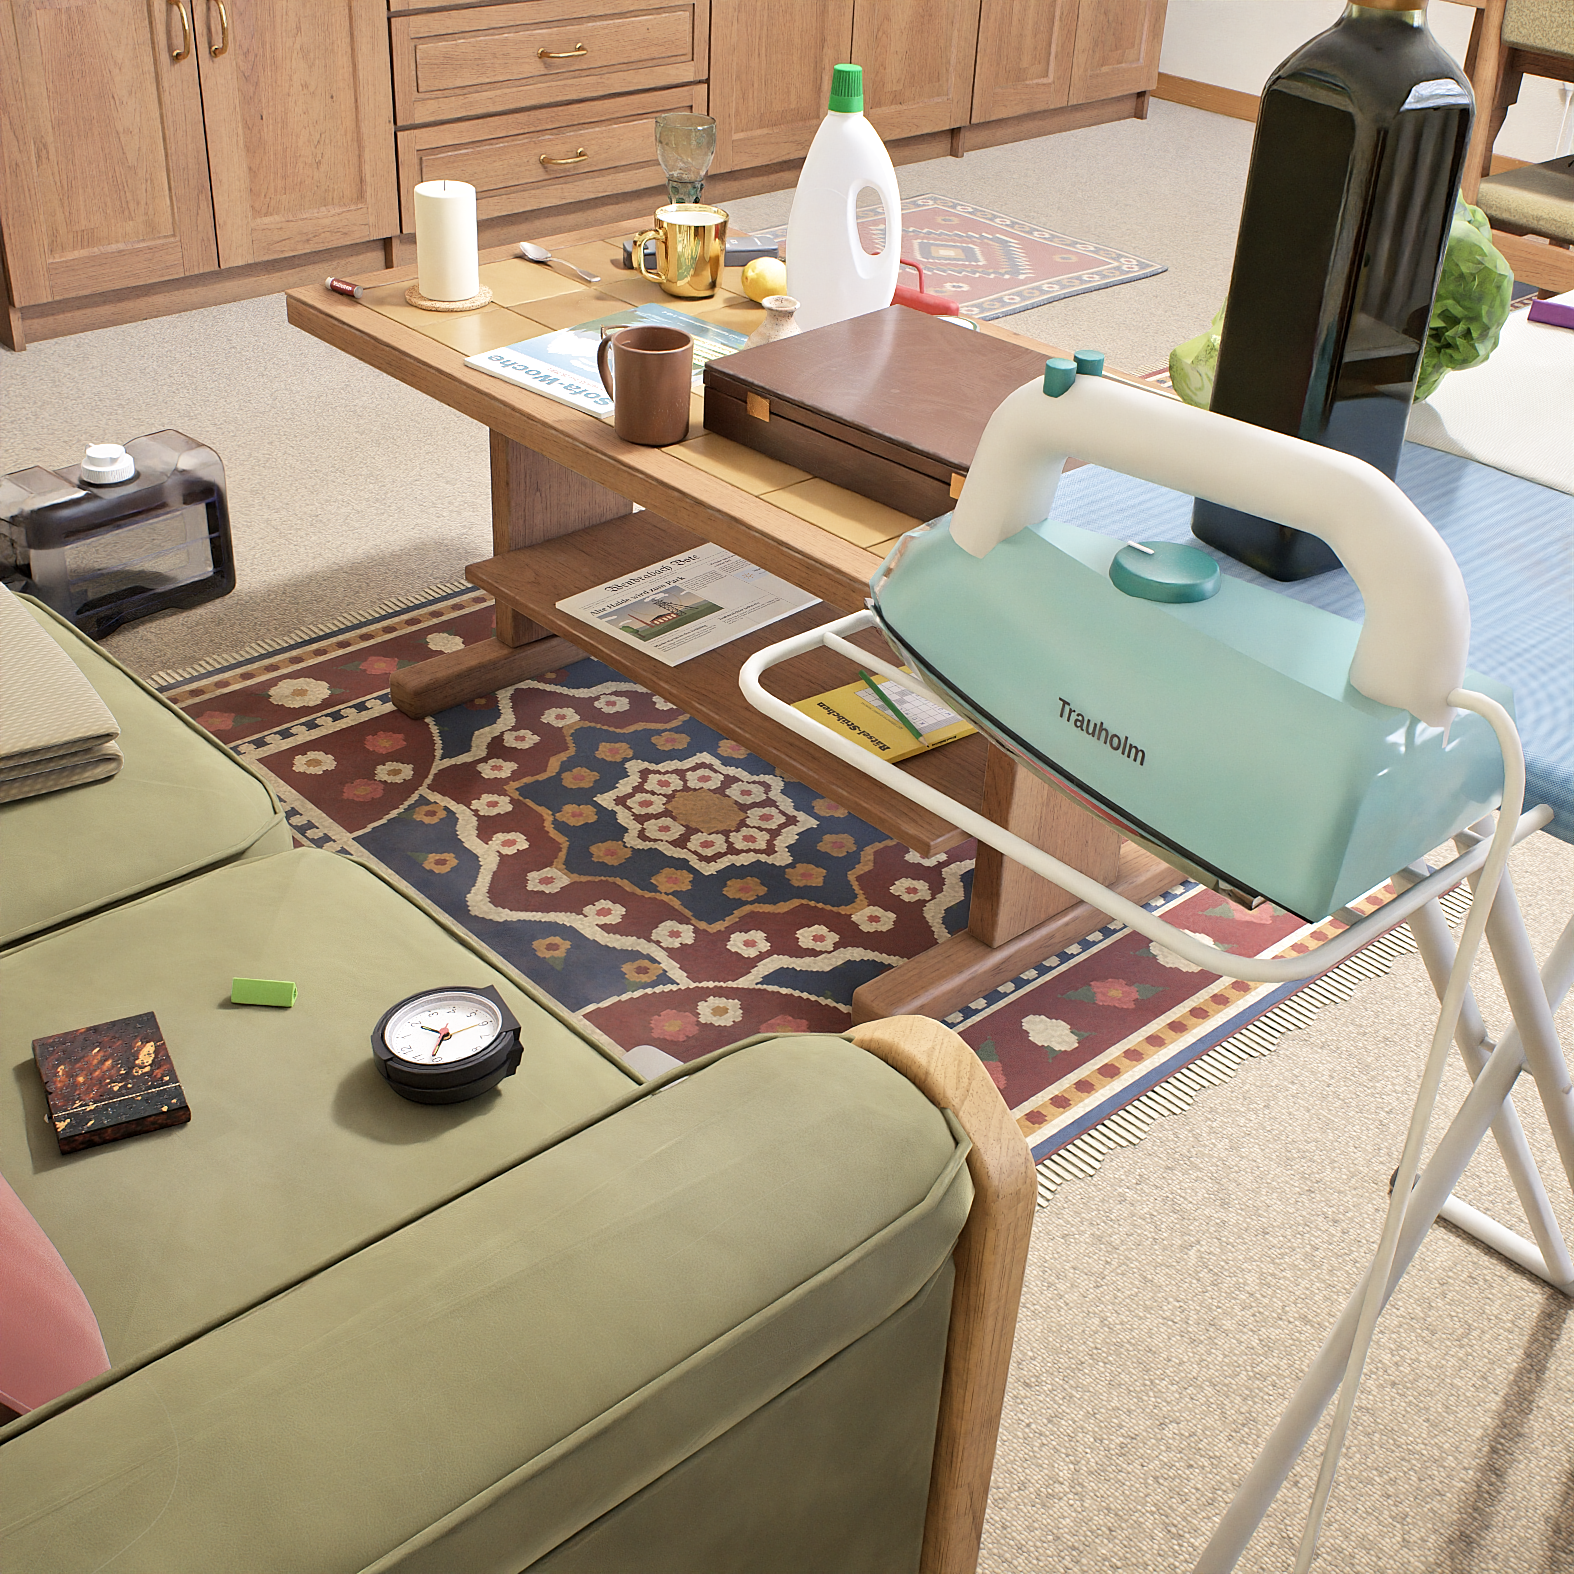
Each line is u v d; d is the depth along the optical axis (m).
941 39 4.789
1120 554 0.755
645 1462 0.887
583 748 2.482
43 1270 0.987
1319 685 0.687
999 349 2.042
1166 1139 1.921
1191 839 0.714
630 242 2.456
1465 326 1.029
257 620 2.747
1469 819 0.727
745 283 2.324
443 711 2.544
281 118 3.717
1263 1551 1.527
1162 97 5.681
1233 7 5.436
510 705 2.565
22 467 3.150
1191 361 1.051
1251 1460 1.600
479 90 3.988
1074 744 0.754
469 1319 0.875
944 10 4.756
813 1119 1.000
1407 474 1.022
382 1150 1.229
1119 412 0.730
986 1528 1.533
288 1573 0.784
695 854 2.292
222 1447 0.809
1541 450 1.056
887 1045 1.066
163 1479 0.794
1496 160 5.015
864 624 0.887
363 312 2.262
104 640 2.679
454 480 3.183
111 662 1.798
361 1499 0.805
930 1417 1.114
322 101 3.759
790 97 4.541
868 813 2.041
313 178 3.812
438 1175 1.214
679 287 2.338
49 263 3.531
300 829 2.300
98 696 1.594
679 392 1.943
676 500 1.891
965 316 2.345
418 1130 1.245
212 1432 0.814
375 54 3.792
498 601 2.576
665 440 1.961
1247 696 0.694
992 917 2.058
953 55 4.842
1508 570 0.928
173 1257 1.148
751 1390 0.924
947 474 1.798
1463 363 1.037
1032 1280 1.756
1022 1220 1.064
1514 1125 1.455
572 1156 0.976
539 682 2.620
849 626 0.882
